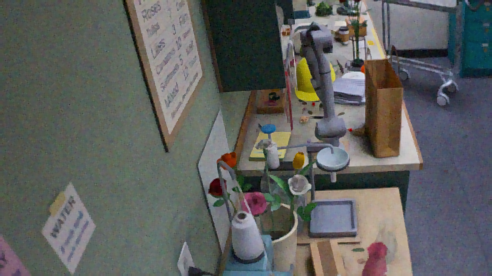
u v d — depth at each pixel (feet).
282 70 4.634
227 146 5.123
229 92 5.421
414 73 13.239
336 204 4.989
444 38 13.630
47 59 1.867
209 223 4.326
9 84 1.597
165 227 3.204
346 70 7.447
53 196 1.878
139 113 2.869
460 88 11.950
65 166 1.995
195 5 4.165
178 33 3.591
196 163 4.021
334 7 10.853
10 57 1.600
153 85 3.054
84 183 2.158
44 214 1.796
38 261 1.710
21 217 1.632
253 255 2.936
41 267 1.725
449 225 7.580
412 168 5.009
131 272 2.595
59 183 1.935
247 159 5.645
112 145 2.483
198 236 3.960
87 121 2.219
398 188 5.217
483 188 8.193
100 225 2.284
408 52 14.214
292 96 6.927
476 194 8.099
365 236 4.549
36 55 1.781
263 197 3.319
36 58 1.782
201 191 4.126
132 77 2.778
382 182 5.207
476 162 8.960
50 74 1.892
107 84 2.446
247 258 2.946
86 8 2.205
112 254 2.384
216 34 4.525
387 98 4.716
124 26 2.667
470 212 7.718
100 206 2.302
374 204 4.953
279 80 4.709
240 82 4.807
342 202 4.958
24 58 1.695
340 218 4.800
